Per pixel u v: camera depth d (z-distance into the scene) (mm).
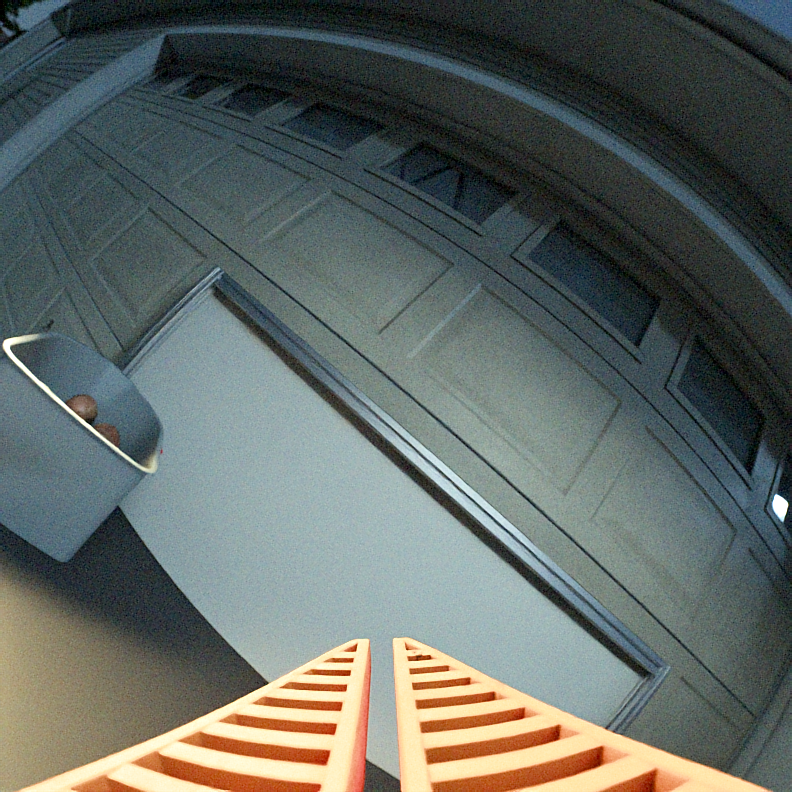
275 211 954
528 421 760
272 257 901
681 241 745
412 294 861
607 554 669
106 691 287
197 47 1316
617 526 688
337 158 1021
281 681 57
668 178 685
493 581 624
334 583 631
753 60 395
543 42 881
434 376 799
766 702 473
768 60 374
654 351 801
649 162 731
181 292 886
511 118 848
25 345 347
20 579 302
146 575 570
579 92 855
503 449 744
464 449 747
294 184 993
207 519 665
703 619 596
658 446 737
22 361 372
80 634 328
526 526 697
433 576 631
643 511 691
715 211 687
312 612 616
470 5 894
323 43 963
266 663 586
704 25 440
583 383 783
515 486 723
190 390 740
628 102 865
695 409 747
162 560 642
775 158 567
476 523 655
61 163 1241
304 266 893
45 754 155
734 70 468
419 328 827
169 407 731
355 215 940
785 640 531
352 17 1111
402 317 836
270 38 1050
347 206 955
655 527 679
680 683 556
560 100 816
